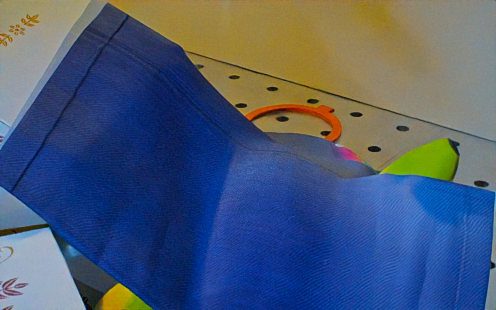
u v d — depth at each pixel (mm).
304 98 870
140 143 519
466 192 519
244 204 524
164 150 532
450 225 514
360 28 833
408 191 528
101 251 463
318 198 537
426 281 506
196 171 544
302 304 500
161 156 528
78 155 484
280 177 539
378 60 831
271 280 499
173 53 576
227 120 578
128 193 495
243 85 901
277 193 528
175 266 490
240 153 567
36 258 482
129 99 530
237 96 876
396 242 518
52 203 461
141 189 504
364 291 509
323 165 578
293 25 883
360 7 826
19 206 519
